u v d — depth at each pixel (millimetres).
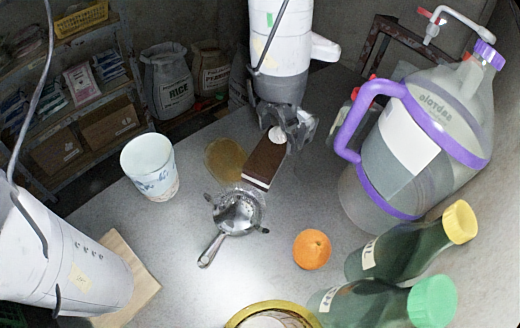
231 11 1404
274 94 256
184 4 1265
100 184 1206
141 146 296
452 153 160
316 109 525
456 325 99
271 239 316
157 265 271
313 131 296
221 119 465
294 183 382
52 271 101
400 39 534
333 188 383
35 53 561
